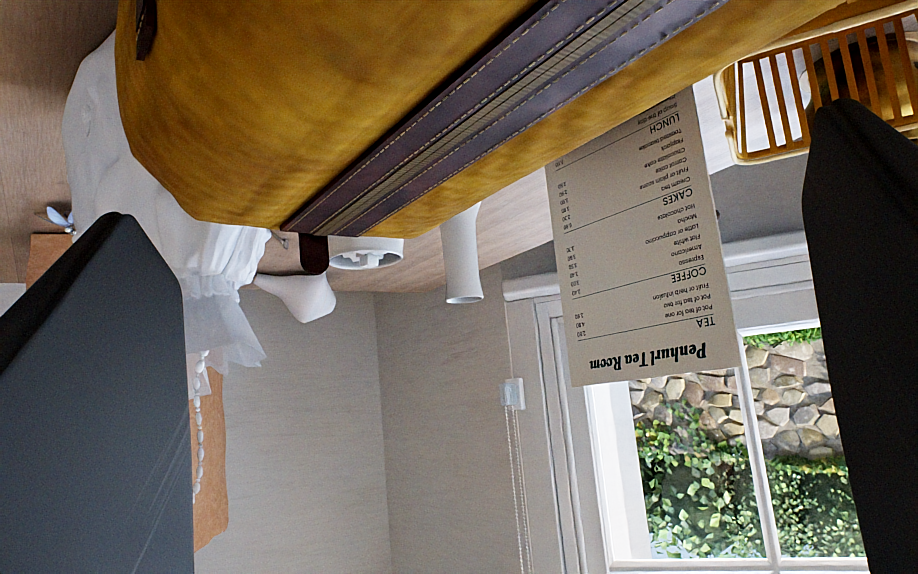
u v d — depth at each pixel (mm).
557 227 529
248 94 164
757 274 1047
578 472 1121
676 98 442
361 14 129
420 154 193
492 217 797
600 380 484
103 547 59
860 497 59
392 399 1577
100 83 325
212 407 821
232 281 325
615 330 475
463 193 234
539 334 1169
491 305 1239
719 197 1088
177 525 69
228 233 301
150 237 312
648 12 132
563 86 161
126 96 210
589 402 1142
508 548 1165
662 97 176
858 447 57
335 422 1556
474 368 1280
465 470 1293
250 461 1428
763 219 1056
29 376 53
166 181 225
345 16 130
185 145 198
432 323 1426
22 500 52
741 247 997
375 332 1669
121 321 64
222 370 360
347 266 747
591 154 503
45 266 688
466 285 585
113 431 61
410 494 1483
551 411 1138
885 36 451
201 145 194
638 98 172
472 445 1276
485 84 156
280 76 153
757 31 145
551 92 163
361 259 715
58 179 558
